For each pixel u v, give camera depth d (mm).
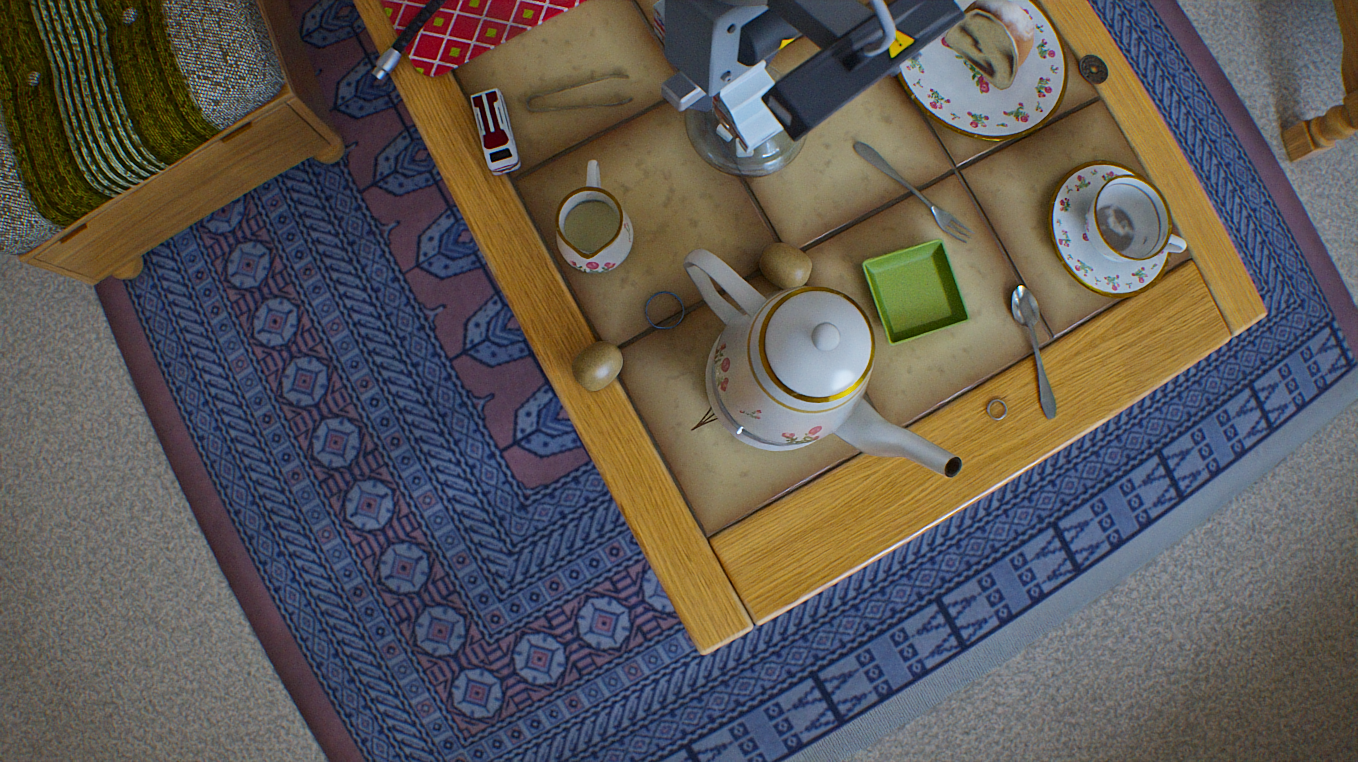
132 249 1322
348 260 1462
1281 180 1470
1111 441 1443
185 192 1256
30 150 1056
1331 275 1460
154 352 1454
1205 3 1498
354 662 1424
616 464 884
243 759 1421
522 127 903
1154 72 1481
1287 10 1498
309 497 1440
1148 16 1488
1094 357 889
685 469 883
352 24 1486
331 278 1460
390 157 1472
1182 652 1430
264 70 1090
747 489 882
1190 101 1478
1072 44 910
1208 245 897
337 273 1461
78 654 1430
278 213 1467
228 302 1458
